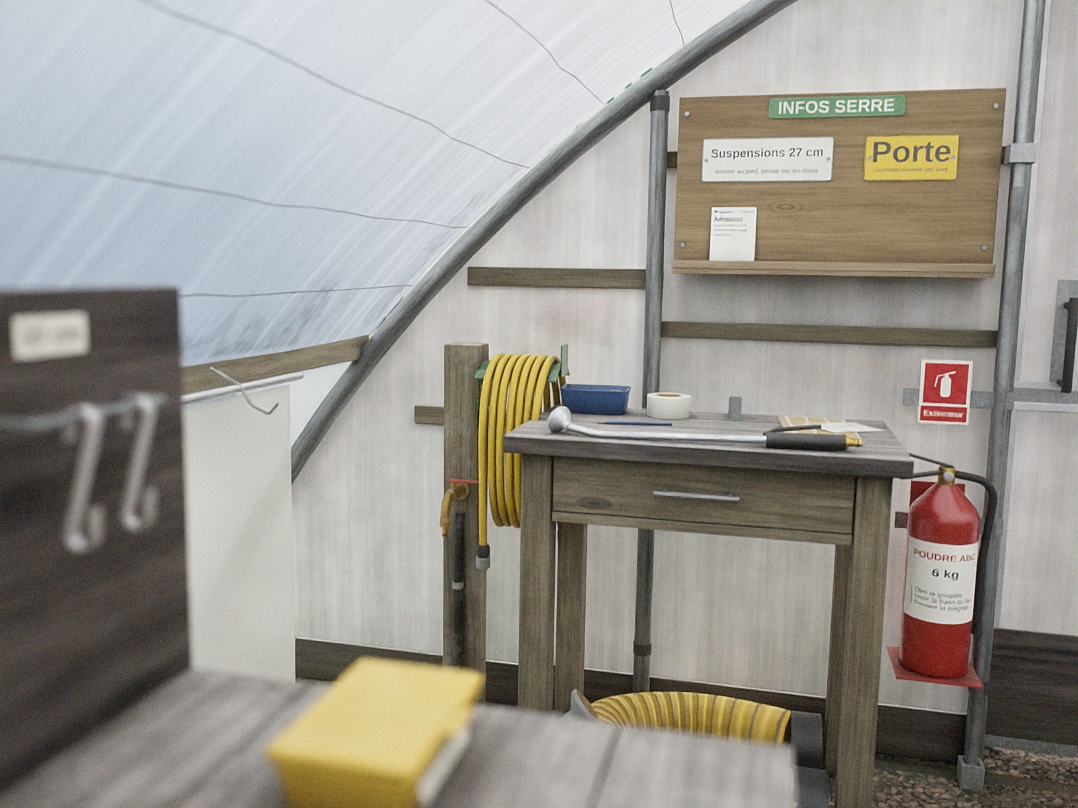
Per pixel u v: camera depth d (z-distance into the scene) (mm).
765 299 2311
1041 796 2190
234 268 1576
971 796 2186
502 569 2569
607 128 2308
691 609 2453
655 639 2487
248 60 1113
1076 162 2152
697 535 2424
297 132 1354
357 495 2651
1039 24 2052
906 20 2161
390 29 1281
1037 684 2307
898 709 2348
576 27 1721
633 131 2342
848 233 2187
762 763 729
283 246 1658
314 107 1324
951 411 2185
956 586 2072
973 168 2106
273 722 782
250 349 1917
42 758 705
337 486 2664
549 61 1787
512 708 2589
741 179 2229
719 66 2273
